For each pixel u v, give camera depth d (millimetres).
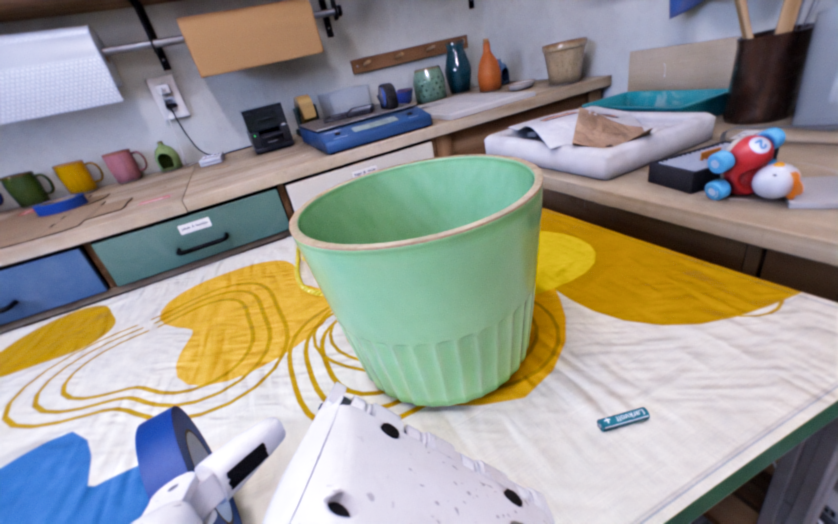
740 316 431
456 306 311
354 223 472
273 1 1382
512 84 1400
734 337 407
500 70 1467
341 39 1510
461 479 105
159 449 266
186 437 302
